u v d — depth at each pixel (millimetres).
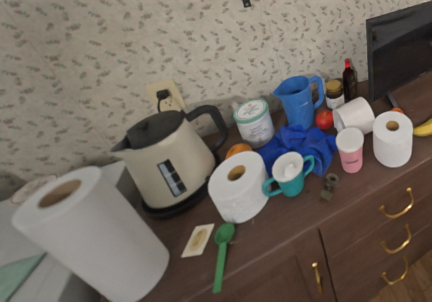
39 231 321
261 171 563
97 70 610
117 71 630
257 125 707
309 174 651
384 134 647
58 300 416
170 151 535
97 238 367
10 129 572
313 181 633
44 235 326
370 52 766
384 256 812
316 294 682
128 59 632
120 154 498
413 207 780
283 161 597
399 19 795
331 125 785
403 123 681
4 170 594
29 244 491
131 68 643
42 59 554
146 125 529
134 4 597
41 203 343
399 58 865
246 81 811
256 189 547
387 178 634
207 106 631
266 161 674
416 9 831
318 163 663
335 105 865
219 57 741
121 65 630
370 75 809
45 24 536
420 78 1044
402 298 965
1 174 594
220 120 664
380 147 647
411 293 977
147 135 519
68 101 605
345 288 759
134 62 641
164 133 527
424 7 854
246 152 609
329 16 872
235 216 534
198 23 679
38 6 521
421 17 863
